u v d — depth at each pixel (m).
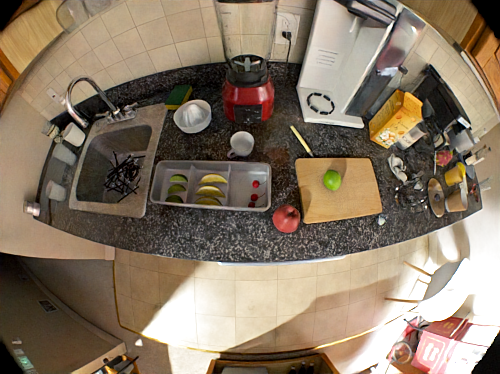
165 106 0.547
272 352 0.954
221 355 0.950
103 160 0.623
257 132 0.500
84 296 1.039
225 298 1.132
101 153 0.606
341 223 0.411
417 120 0.306
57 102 0.417
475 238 0.459
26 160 0.373
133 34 0.304
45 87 0.294
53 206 0.433
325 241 0.399
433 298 0.594
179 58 0.445
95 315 0.978
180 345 0.969
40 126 0.448
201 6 0.272
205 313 1.088
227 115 0.487
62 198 0.448
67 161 0.506
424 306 0.586
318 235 0.404
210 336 1.017
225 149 0.484
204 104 0.511
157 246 0.401
